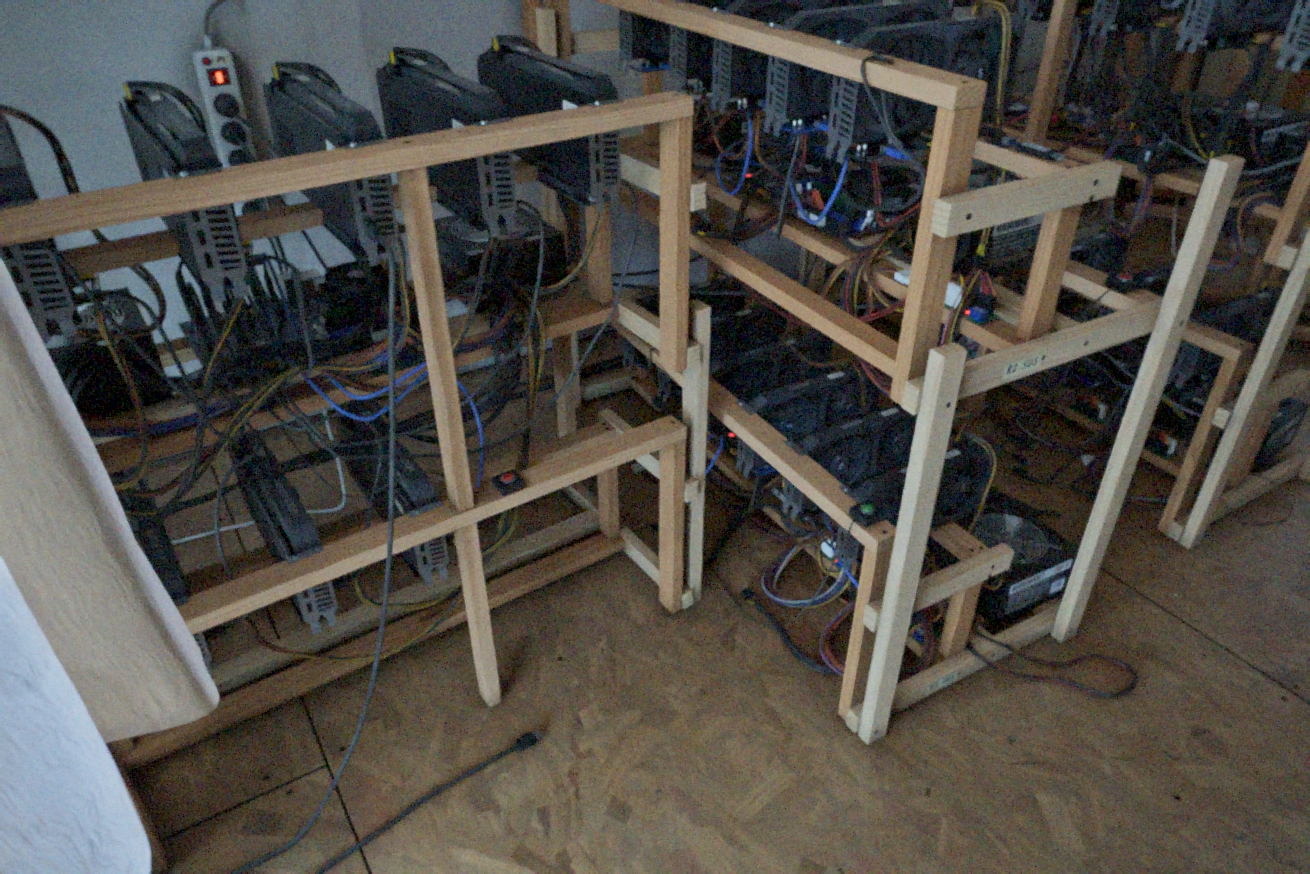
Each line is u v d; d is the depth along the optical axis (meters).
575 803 1.166
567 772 1.204
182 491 1.004
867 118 0.981
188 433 1.032
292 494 1.093
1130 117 1.740
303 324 1.000
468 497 1.095
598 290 1.298
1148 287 1.623
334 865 1.097
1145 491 1.708
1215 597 1.473
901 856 1.104
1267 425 1.594
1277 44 1.392
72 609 0.682
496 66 1.135
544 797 1.173
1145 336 1.667
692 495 1.324
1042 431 1.879
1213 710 1.285
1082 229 2.710
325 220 1.004
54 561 0.660
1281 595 1.476
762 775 1.199
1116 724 1.265
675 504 1.320
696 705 1.295
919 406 0.958
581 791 1.180
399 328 1.111
